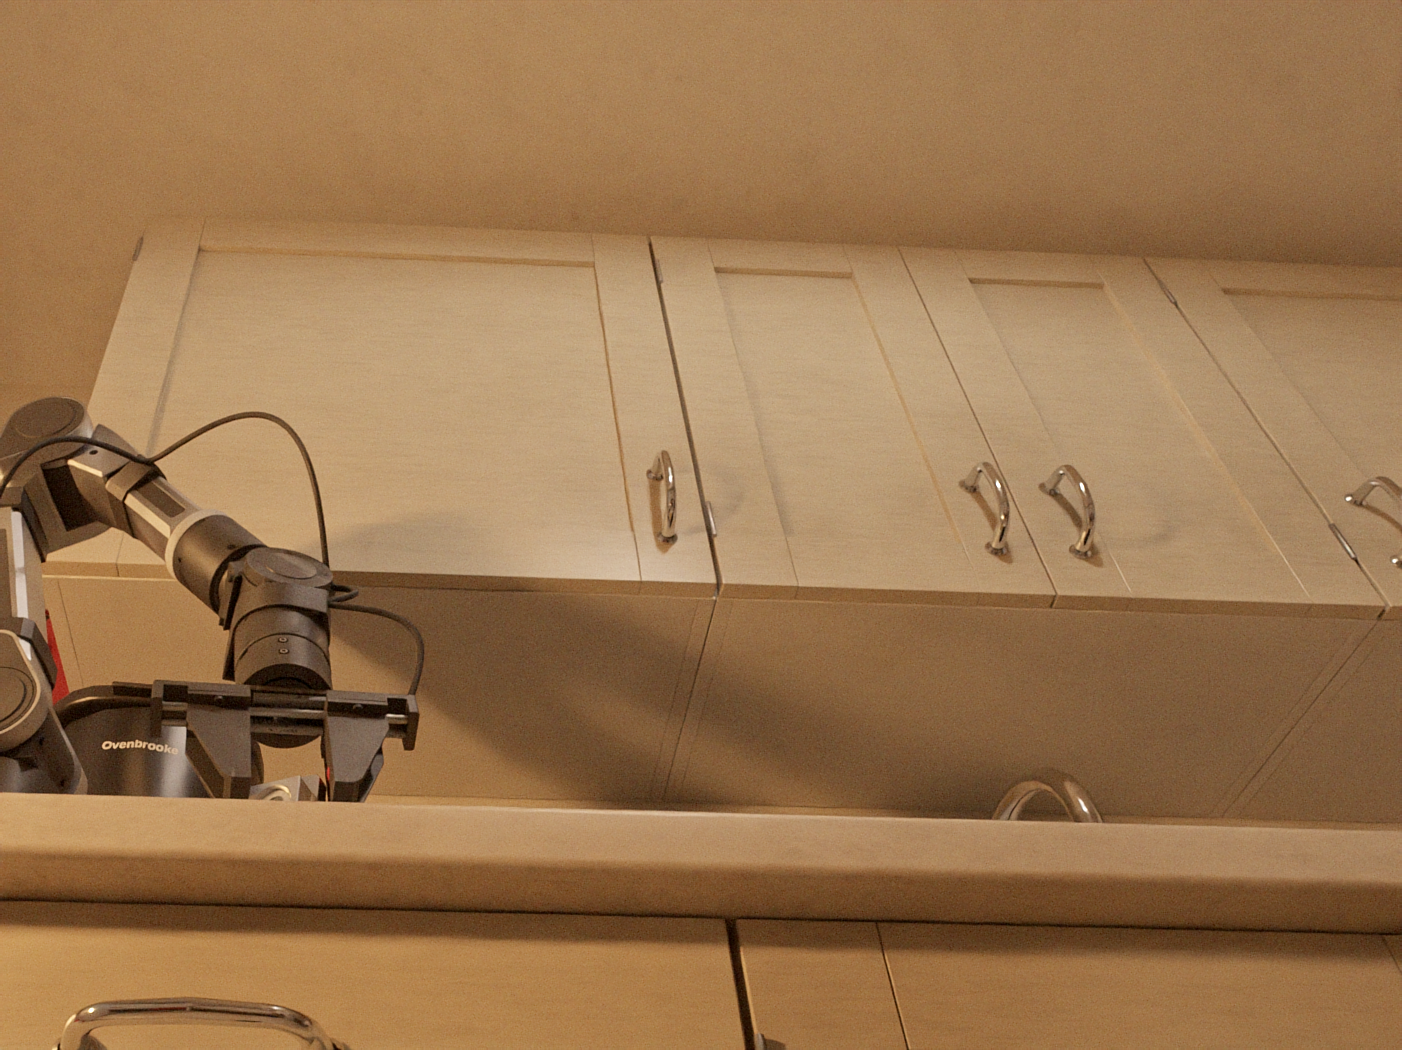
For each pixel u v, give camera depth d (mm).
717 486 1276
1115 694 1288
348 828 616
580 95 1582
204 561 858
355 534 1203
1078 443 1366
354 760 683
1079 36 1531
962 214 1695
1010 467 1319
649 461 1298
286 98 1585
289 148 1631
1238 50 1543
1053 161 1642
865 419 1378
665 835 622
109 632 1225
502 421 1346
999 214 1695
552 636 1228
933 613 1206
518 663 1256
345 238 1570
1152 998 615
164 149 1632
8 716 747
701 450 1315
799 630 1222
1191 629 1221
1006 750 1353
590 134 1617
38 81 1570
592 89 1577
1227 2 1503
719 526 1235
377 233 1582
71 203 1685
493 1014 594
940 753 1356
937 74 1563
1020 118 1602
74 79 1569
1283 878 621
